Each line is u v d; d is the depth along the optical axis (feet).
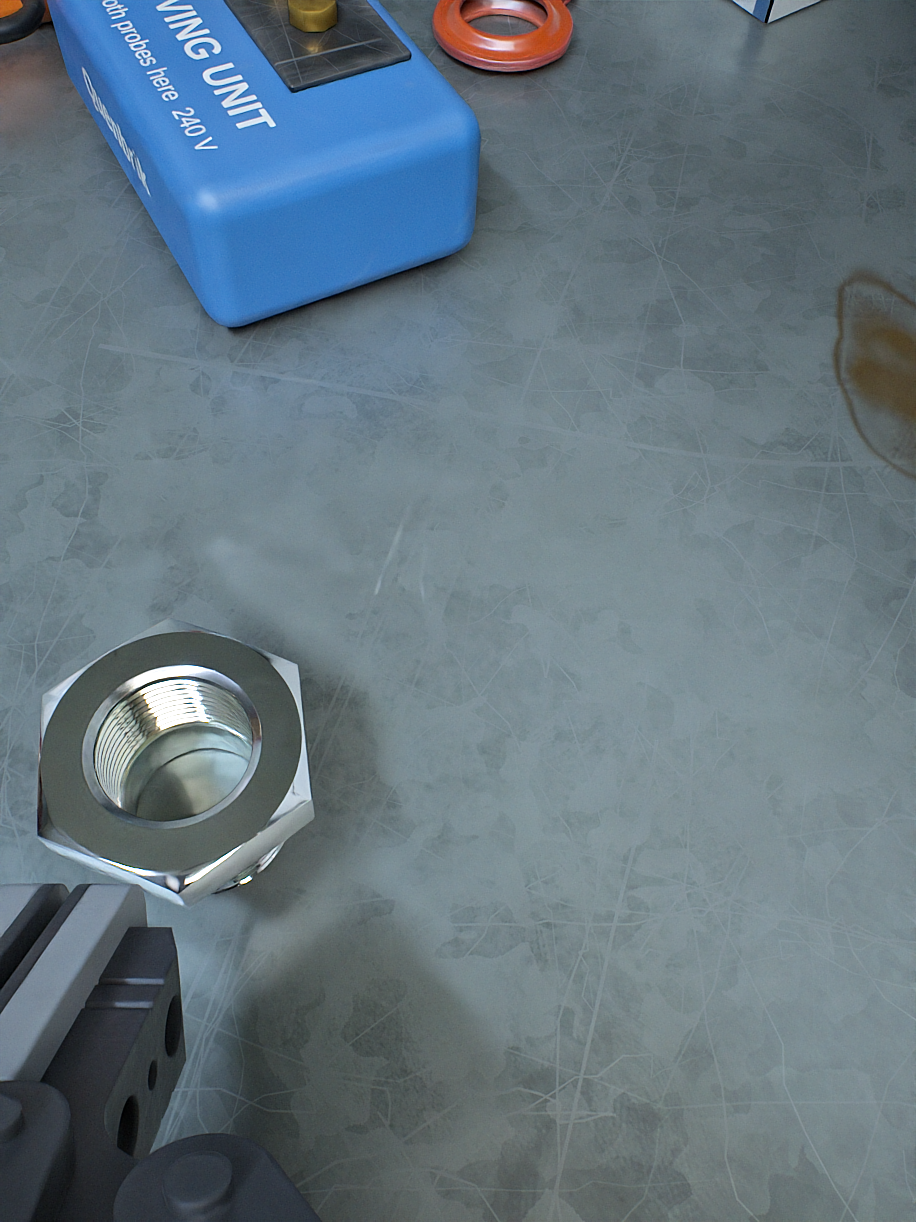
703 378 0.805
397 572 0.707
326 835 0.614
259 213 0.708
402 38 0.783
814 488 0.755
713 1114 0.546
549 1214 0.520
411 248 0.801
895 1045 0.566
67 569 0.699
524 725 0.653
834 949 0.590
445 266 0.857
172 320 0.817
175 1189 0.244
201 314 0.821
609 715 0.659
